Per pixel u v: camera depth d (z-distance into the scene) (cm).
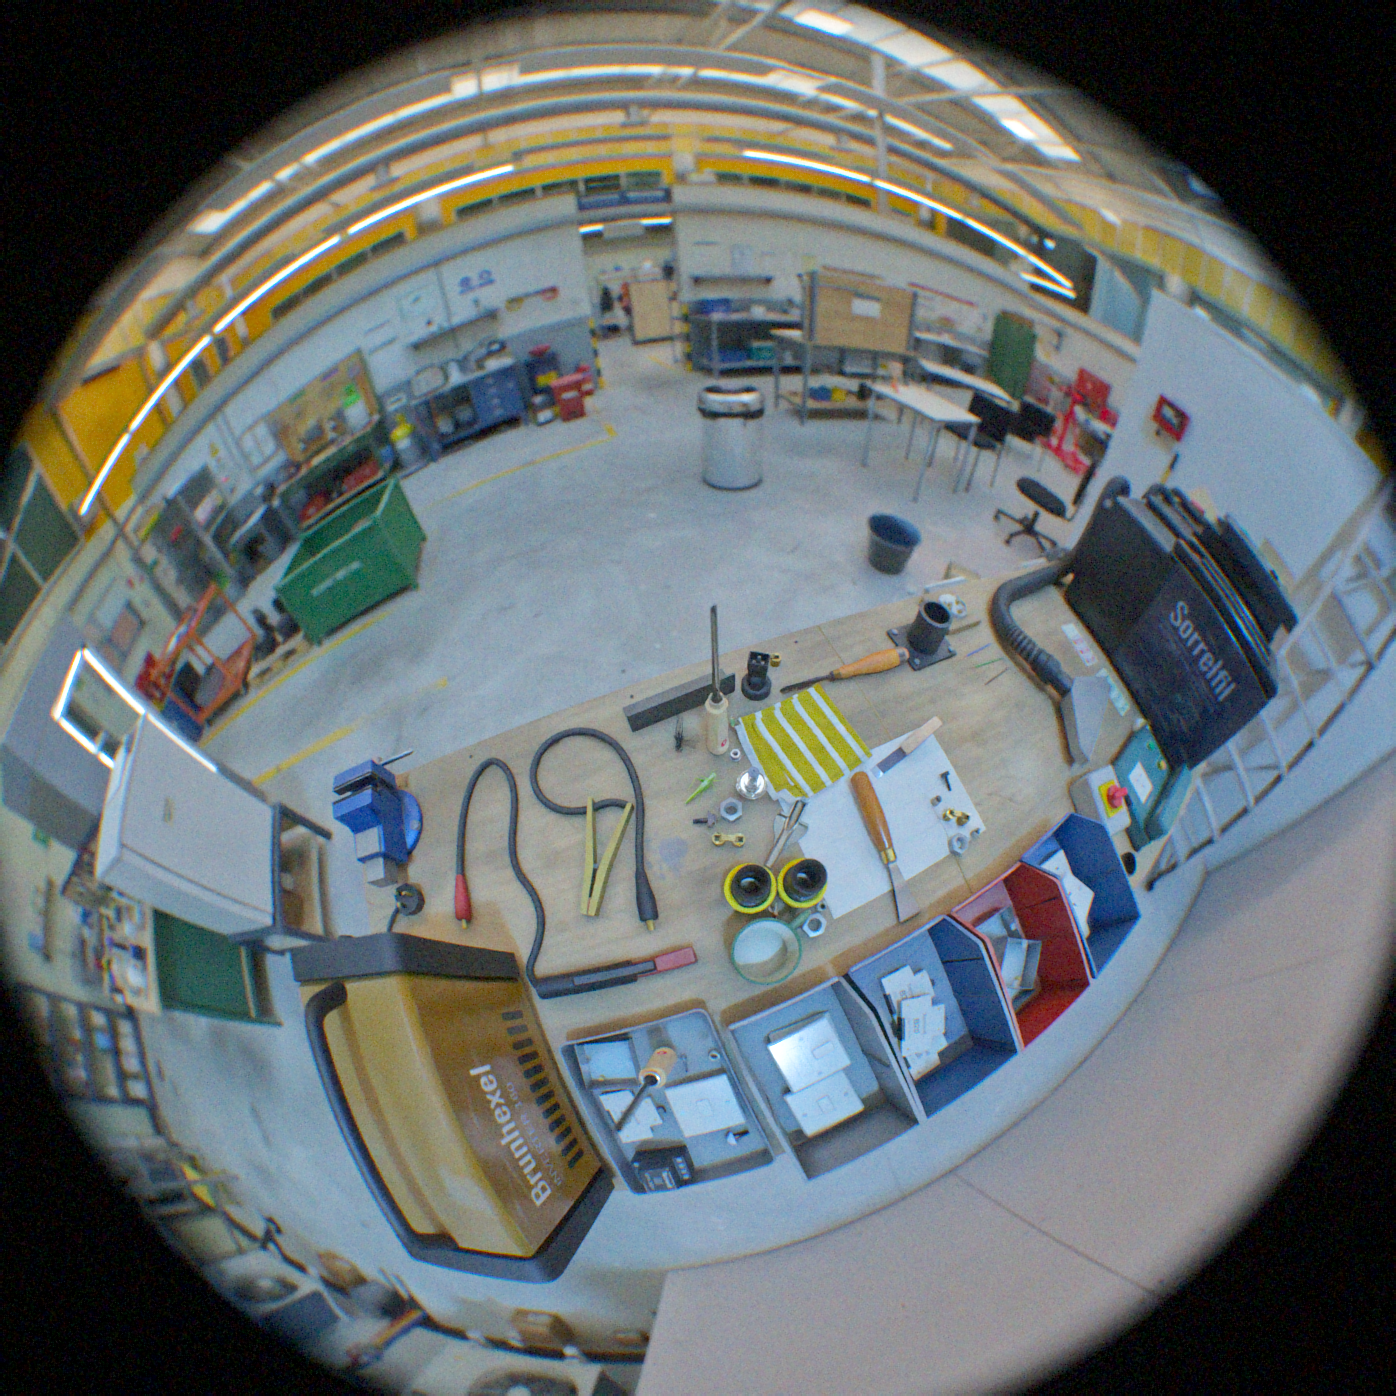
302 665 223.8
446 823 65.6
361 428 275.3
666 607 214.7
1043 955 45.0
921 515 253.5
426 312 232.4
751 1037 48.3
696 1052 47.5
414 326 240.3
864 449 275.1
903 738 69.1
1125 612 64.5
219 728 205.7
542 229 196.7
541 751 70.3
